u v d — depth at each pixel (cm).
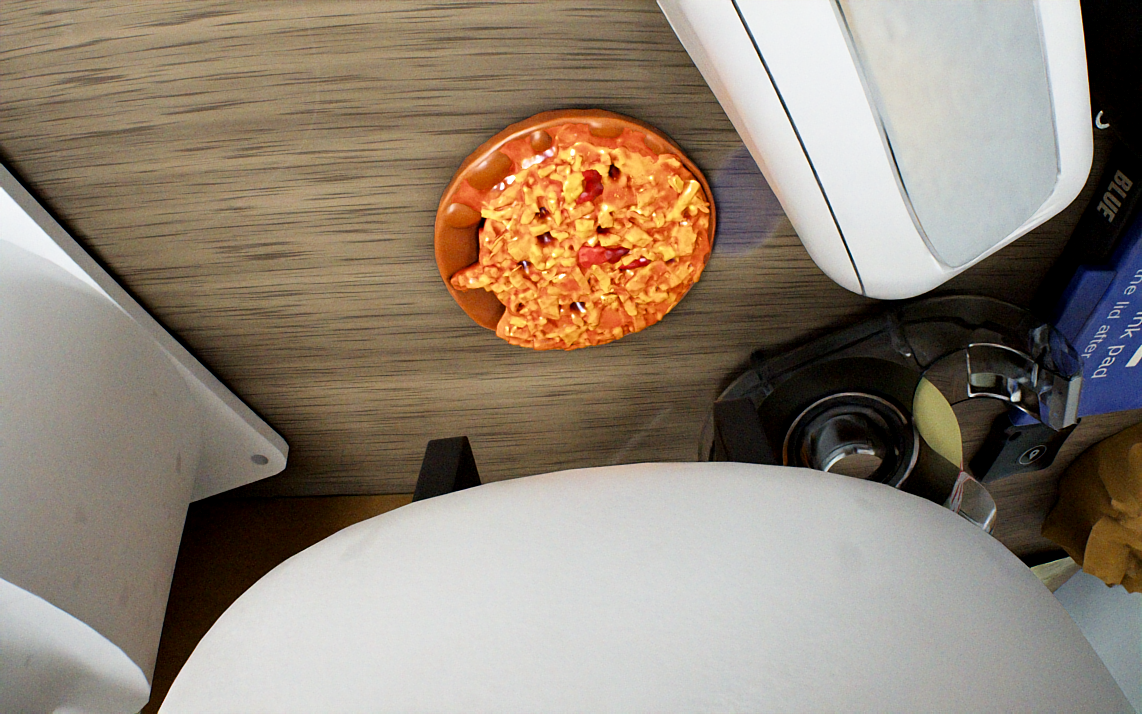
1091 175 16.4
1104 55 11.7
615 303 16.5
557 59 13.1
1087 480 26.3
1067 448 26.7
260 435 18.7
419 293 16.8
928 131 5.3
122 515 13.3
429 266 16.2
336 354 17.8
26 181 13.1
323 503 21.9
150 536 14.2
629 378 19.8
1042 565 34.2
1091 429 25.9
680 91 13.8
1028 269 18.6
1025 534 32.5
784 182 6.3
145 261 15.0
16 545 10.5
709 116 14.3
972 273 18.5
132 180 13.5
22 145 12.5
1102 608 38.8
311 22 11.9
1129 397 20.6
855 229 6.2
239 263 15.5
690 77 13.6
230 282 15.8
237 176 13.9
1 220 12.8
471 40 12.6
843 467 24.7
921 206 5.9
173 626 18.5
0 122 12.0
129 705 14.7
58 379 12.7
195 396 17.3
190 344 17.0
